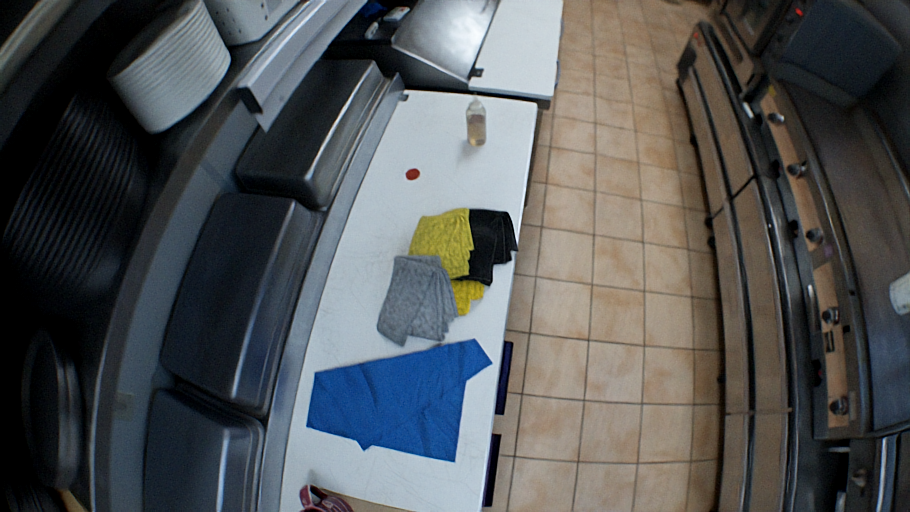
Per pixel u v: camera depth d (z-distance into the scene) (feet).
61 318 0.554
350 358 2.430
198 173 2.096
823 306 3.479
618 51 9.311
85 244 0.526
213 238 2.098
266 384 1.979
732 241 5.227
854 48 3.706
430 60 3.610
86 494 0.318
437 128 3.460
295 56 1.361
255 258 2.072
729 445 4.252
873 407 2.393
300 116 2.665
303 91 2.813
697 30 7.021
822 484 2.780
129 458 1.196
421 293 2.509
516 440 4.876
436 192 3.120
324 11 1.454
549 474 4.663
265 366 1.986
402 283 2.551
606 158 7.346
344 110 2.731
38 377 0.357
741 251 5.105
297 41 1.331
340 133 2.724
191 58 0.833
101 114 0.543
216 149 2.255
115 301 0.649
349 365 2.406
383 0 3.642
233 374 1.716
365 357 2.447
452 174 3.219
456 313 2.591
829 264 3.474
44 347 0.418
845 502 2.376
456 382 2.430
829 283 3.432
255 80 1.136
